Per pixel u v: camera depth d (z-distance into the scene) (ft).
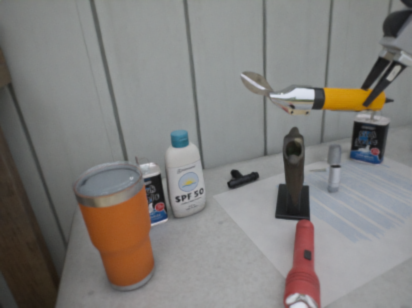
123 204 1.199
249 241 1.646
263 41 2.588
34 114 2.191
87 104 2.284
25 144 2.245
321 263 1.466
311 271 1.261
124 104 2.372
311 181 2.173
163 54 2.330
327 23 2.686
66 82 2.183
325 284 1.353
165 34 2.282
